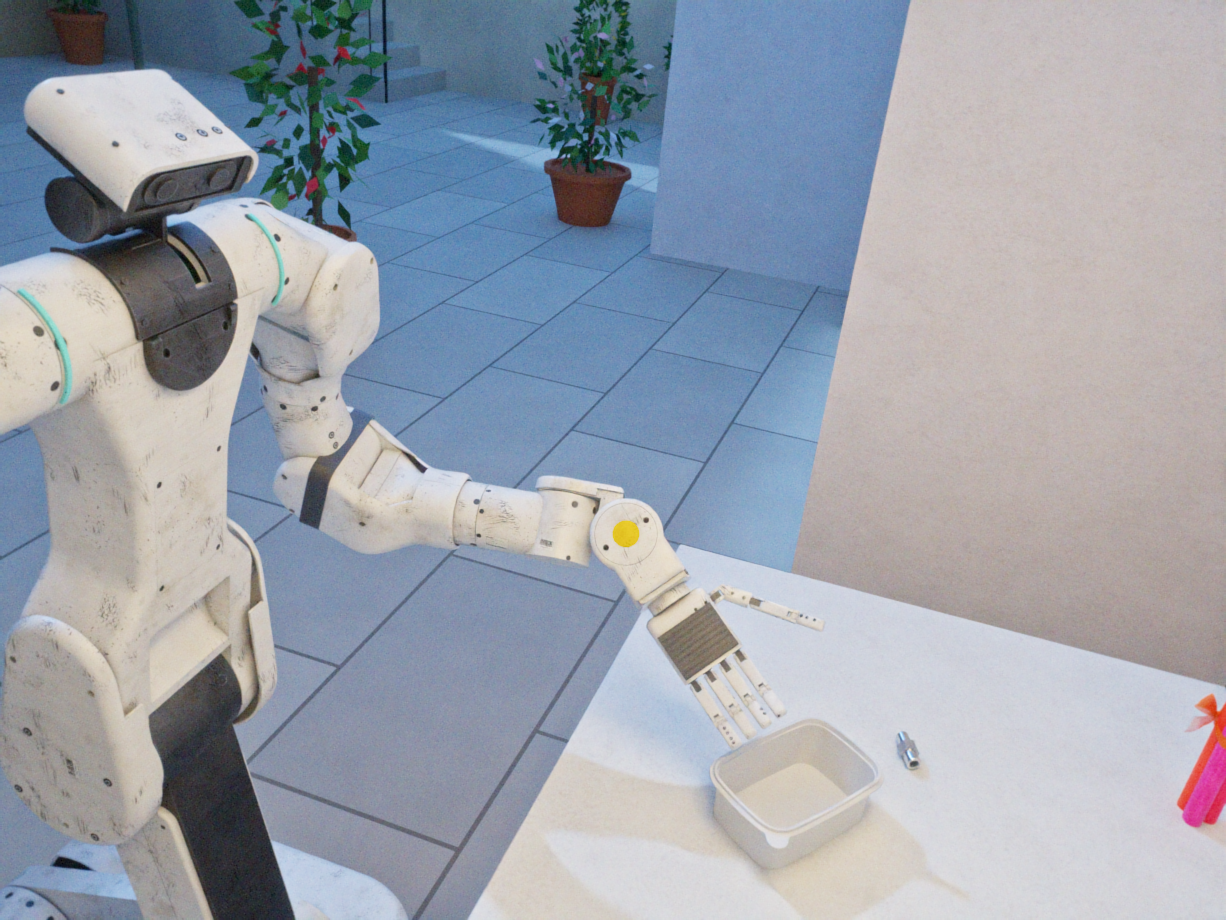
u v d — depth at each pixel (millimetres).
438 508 1165
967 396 1747
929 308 1706
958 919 1055
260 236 879
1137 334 1616
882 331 1748
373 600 2632
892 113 1597
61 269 717
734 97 5126
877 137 4982
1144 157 1509
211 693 1025
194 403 844
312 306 961
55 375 690
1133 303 1598
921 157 1610
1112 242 1572
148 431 801
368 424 1214
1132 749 1311
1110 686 1422
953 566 1892
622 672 1347
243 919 1110
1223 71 1434
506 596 2701
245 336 880
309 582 2674
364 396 3687
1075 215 1573
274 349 1055
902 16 4726
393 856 1940
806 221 5268
